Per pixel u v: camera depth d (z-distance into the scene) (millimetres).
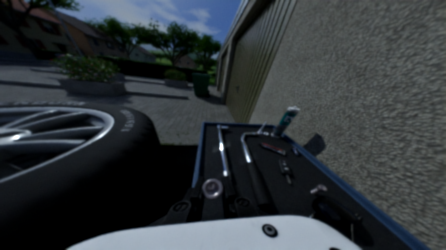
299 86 582
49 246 141
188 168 976
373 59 324
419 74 251
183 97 3643
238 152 413
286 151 460
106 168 183
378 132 305
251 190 279
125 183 224
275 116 766
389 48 296
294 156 435
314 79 501
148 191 326
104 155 195
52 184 142
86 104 390
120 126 287
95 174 169
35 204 125
